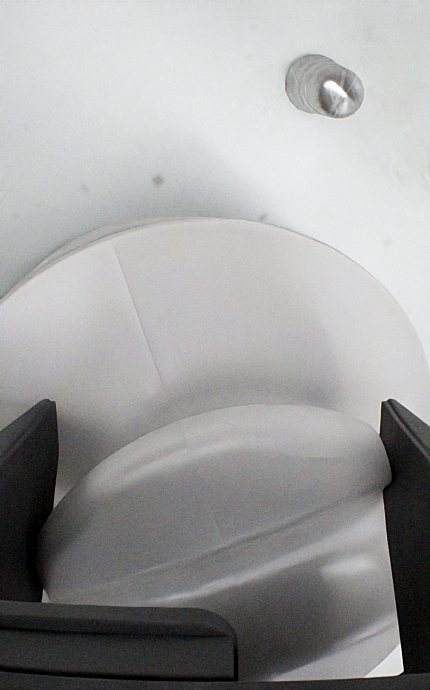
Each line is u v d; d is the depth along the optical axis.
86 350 0.163
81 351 0.163
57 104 0.210
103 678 0.073
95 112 0.214
